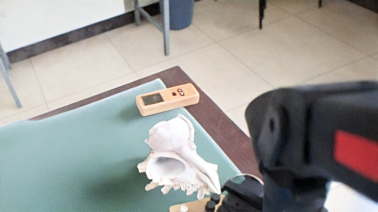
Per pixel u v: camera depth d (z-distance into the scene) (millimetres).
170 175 535
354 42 1928
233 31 2211
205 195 539
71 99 1992
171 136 518
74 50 2375
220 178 557
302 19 2176
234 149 595
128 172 597
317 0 2306
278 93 257
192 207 480
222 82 1875
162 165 569
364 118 158
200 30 2286
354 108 169
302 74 1813
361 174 162
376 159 151
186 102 682
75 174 614
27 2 2148
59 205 572
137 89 752
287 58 1927
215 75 1927
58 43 2407
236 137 613
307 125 235
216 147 603
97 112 721
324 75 1779
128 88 764
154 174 528
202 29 2290
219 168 571
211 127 640
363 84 229
